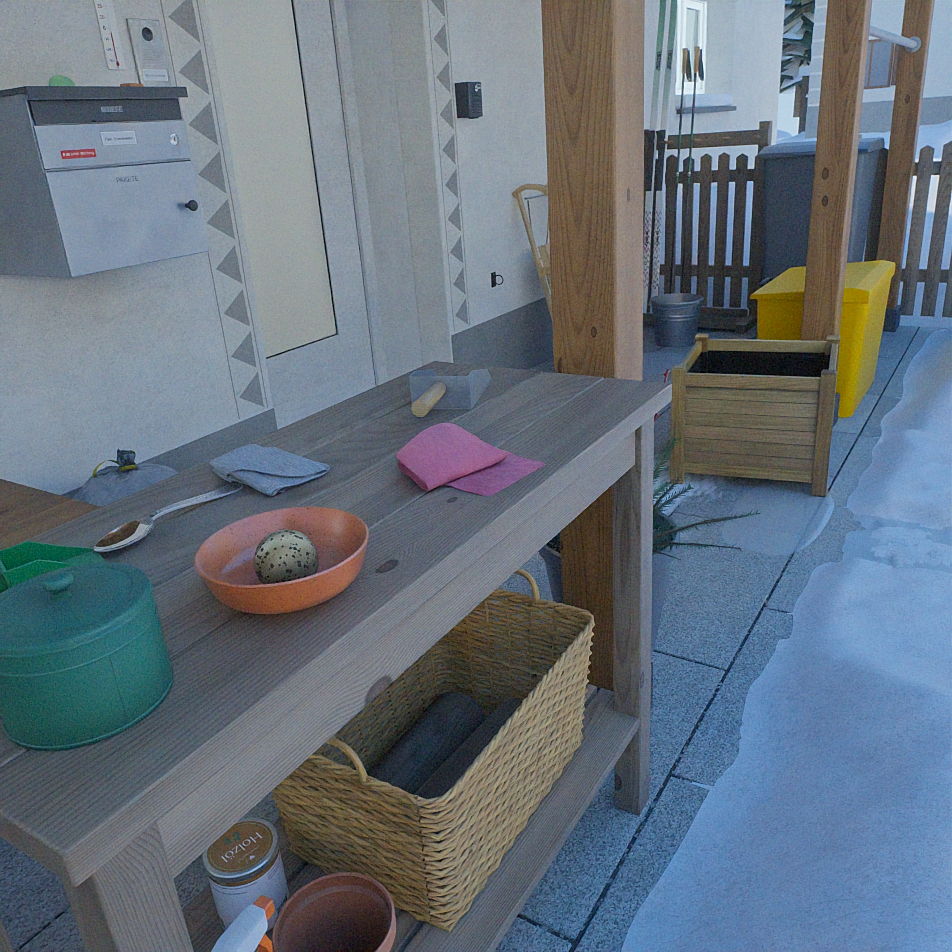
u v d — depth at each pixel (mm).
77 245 1866
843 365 3267
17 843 515
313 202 3454
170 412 2507
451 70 3421
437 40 3315
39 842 492
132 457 2165
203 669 639
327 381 3670
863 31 2698
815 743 1551
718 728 1705
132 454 2162
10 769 548
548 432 1082
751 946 1137
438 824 976
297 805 1124
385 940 927
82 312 2222
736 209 4865
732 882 1295
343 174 3561
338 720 726
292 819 1140
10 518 1838
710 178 4881
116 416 2355
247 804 644
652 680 1748
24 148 1788
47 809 512
